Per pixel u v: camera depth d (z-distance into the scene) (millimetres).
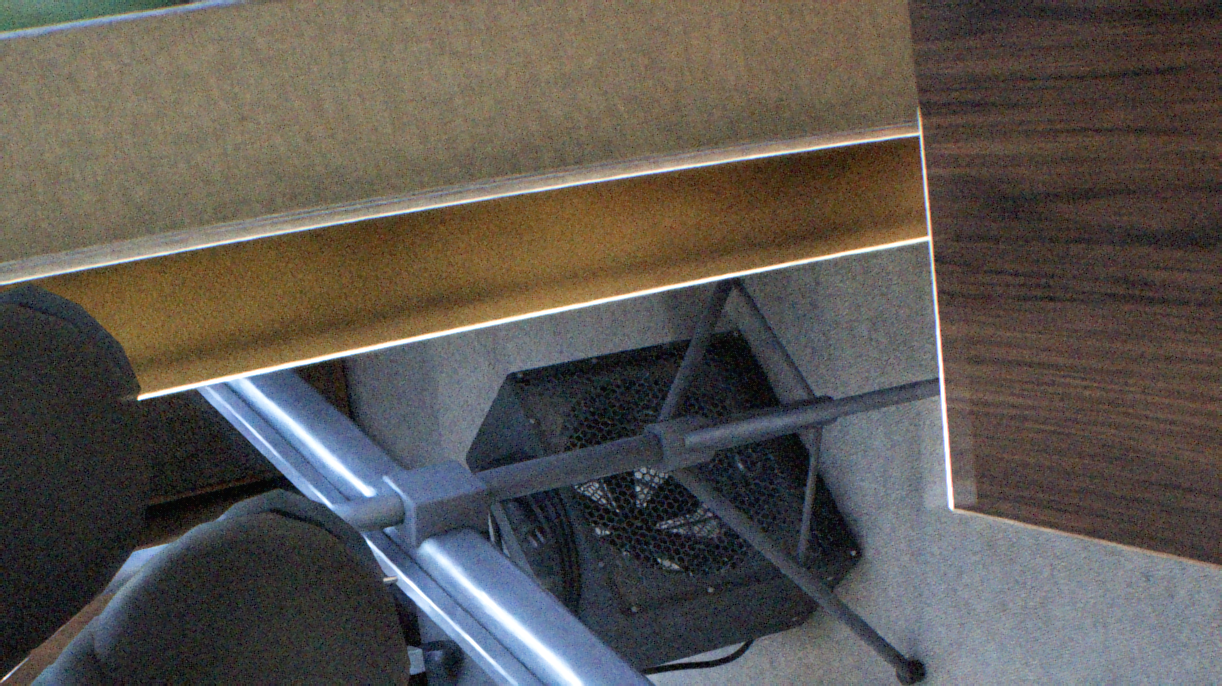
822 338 2056
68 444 104
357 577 125
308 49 540
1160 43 365
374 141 549
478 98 560
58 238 516
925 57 428
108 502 107
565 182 485
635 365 2137
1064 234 404
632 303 2376
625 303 2391
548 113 569
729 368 2168
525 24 565
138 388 118
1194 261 373
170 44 525
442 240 513
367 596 125
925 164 438
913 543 2006
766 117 596
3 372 103
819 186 557
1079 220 399
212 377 520
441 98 556
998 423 439
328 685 122
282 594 121
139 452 109
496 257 526
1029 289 419
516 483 1675
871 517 2059
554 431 2070
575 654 1481
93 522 106
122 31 520
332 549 126
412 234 507
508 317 552
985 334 435
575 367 2102
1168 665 1715
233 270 491
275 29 536
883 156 558
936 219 440
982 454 447
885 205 576
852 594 2125
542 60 567
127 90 521
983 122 417
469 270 526
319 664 121
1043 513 433
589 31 572
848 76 606
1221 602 1637
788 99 599
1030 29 396
